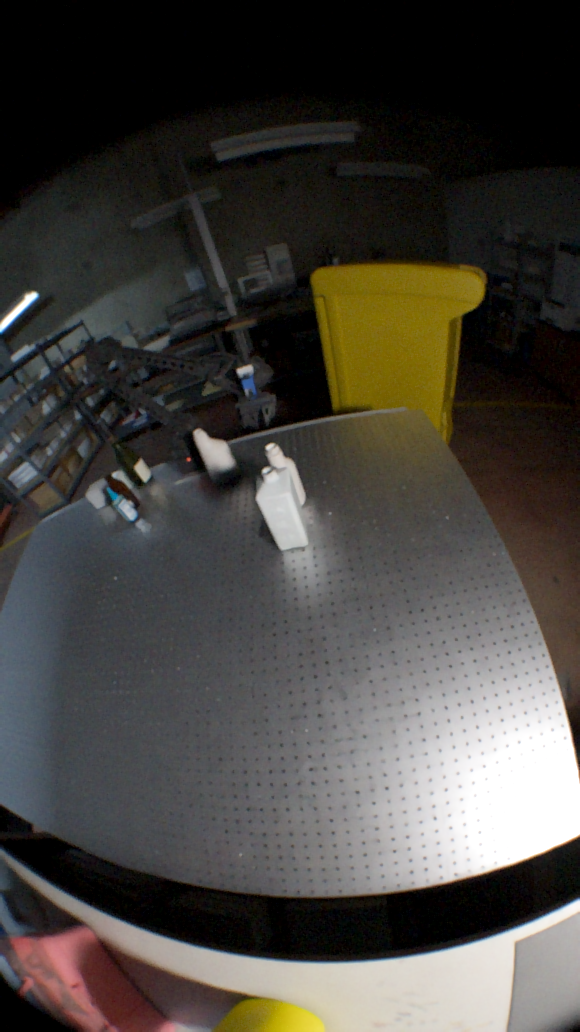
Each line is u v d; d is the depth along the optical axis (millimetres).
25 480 2229
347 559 684
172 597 717
